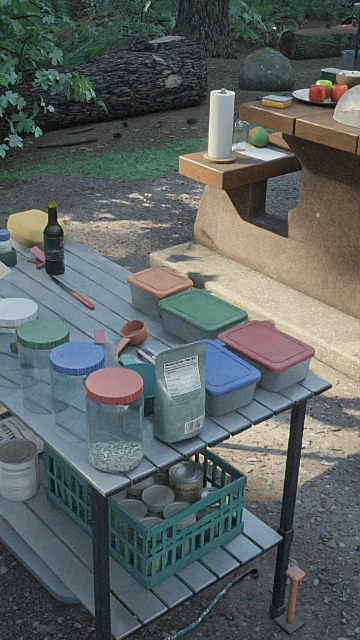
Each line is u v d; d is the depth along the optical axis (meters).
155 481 2.059
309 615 2.139
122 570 1.878
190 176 3.709
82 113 6.364
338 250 3.409
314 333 3.315
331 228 3.405
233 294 3.620
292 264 3.643
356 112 3.231
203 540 1.901
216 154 3.640
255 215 3.797
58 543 1.950
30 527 1.996
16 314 1.672
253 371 1.675
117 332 1.964
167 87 6.742
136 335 1.878
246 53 9.534
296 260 3.616
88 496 1.971
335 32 9.340
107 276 2.244
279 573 2.061
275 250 3.702
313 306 3.532
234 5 10.060
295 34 9.127
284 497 1.958
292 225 3.575
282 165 3.757
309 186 3.434
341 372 3.216
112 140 6.122
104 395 1.413
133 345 1.898
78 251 2.393
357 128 3.011
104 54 6.773
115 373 1.478
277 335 1.814
